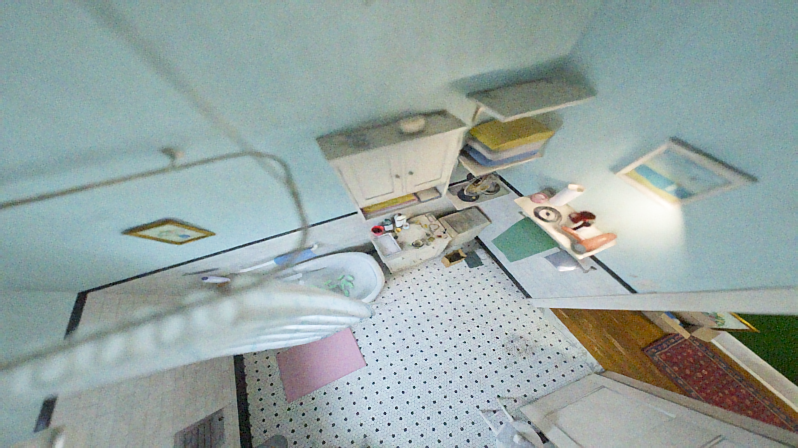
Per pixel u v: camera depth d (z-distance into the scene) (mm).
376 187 1064
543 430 1436
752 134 622
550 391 1818
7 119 505
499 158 1098
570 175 1174
